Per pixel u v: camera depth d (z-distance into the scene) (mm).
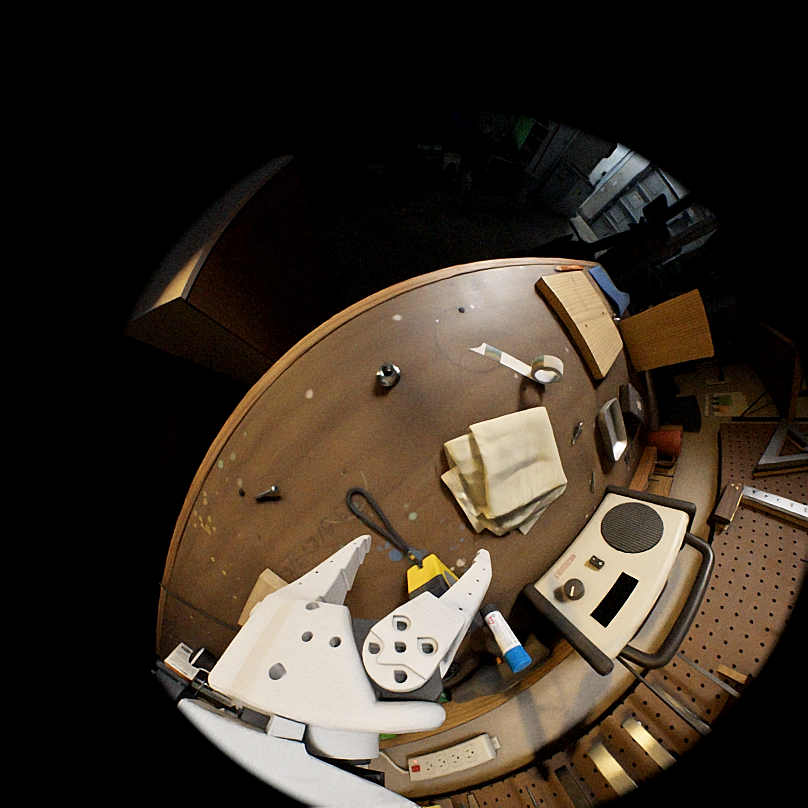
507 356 155
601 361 188
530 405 171
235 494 90
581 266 173
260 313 254
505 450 145
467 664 215
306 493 116
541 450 156
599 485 238
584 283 167
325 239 500
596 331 181
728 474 128
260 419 93
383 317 114
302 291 397
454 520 161
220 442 78
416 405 137
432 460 147
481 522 165
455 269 123
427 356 133
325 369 108
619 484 270
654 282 301
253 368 401
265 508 103
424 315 125
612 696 90
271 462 102
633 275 345
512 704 165
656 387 345
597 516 221
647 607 87
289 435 106
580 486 218
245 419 87
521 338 158
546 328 167
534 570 212
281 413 100
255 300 210
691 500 209
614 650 78
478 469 146
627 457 262
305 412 108
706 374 287
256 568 100
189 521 63
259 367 413
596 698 102
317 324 619
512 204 831
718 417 204
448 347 137
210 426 515
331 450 120
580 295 164
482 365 149
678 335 132
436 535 158
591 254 782
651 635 124
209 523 76
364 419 126
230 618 80
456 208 708
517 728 117
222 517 84
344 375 114
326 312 657
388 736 119
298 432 108
